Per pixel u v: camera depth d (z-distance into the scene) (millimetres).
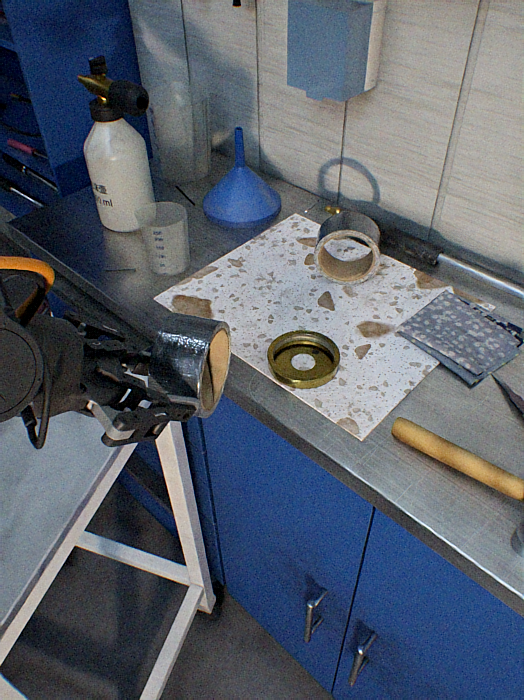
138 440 437
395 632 783
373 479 608
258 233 954
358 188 969
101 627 1349
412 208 912
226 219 962
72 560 1469
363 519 679
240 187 956
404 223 939
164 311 814
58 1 1034
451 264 853
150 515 1556
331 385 703
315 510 759
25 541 592
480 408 674
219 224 975
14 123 1415
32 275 327
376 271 868
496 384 701
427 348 735
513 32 678
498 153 768
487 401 682
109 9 1110
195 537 1067
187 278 865
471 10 698
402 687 870
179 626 1151
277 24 910
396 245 896
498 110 738
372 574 739
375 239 794
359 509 673
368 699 1013
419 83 794
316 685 1251
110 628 1347
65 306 1053
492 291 830
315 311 804
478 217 839
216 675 1270
